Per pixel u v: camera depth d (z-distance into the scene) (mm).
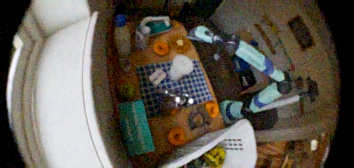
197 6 2051
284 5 664
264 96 472
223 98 1881
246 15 1646
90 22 201
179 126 555
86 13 183
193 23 2294
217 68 2057
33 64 81
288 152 2269
